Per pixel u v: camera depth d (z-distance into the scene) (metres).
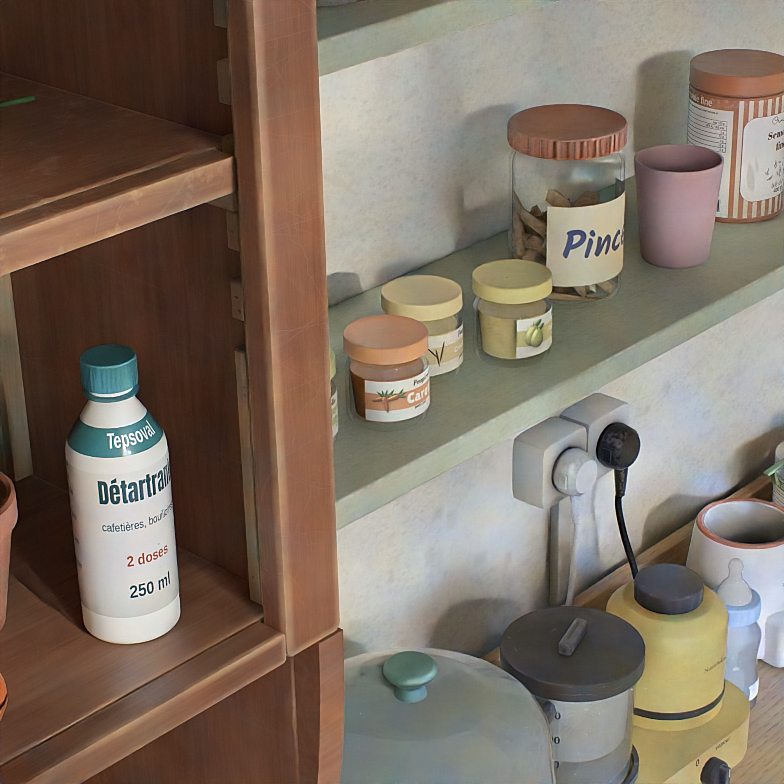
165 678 1.050
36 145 1.007
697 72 1.632
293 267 1.007
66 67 1.093
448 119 1.568
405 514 1.677
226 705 1.201
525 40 1.613
